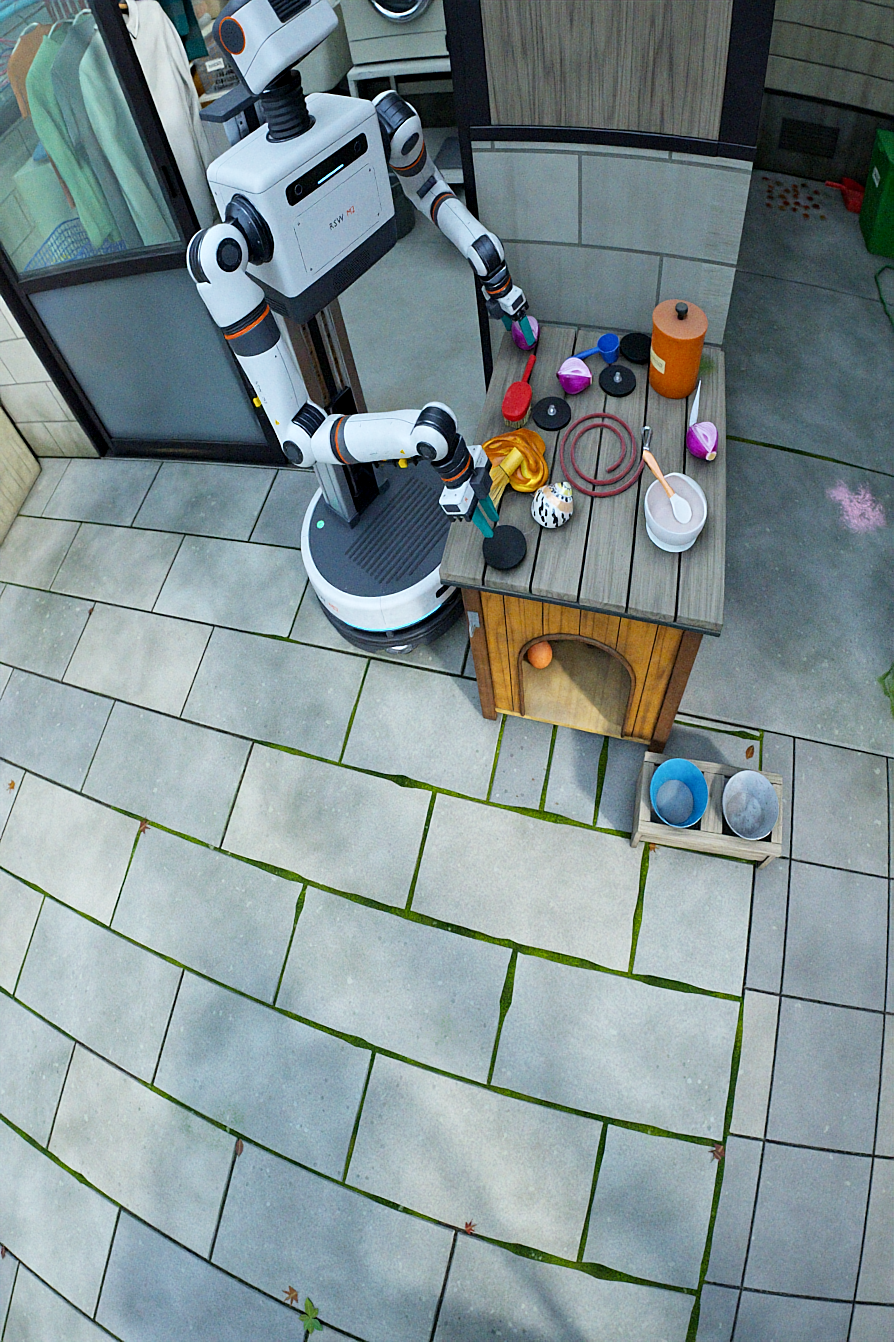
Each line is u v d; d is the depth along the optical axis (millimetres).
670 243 1287
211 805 1820
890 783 1541
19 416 2465
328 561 1778
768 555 1883
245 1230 1338
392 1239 1300
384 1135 1403
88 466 2569
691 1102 1332
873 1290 1066
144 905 1721
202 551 2230
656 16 926
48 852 1835
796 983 1393
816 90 2419
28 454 2535
